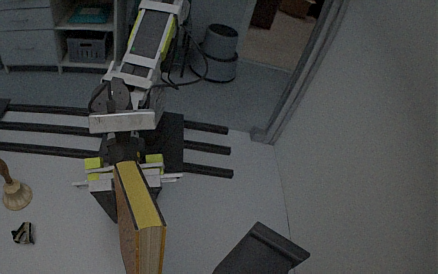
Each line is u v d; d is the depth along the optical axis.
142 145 0.493
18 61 2.098
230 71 2.141
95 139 0.806
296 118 0.676
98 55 2.071
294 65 2.532
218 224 0.674
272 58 2.557
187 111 2.005
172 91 2.125
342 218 0.457
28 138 0.806
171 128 0.787
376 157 0.368
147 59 0.482
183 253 0.634
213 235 0.658
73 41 1.966
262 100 2.137
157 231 0.344
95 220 0.672
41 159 0.765
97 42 1.957
